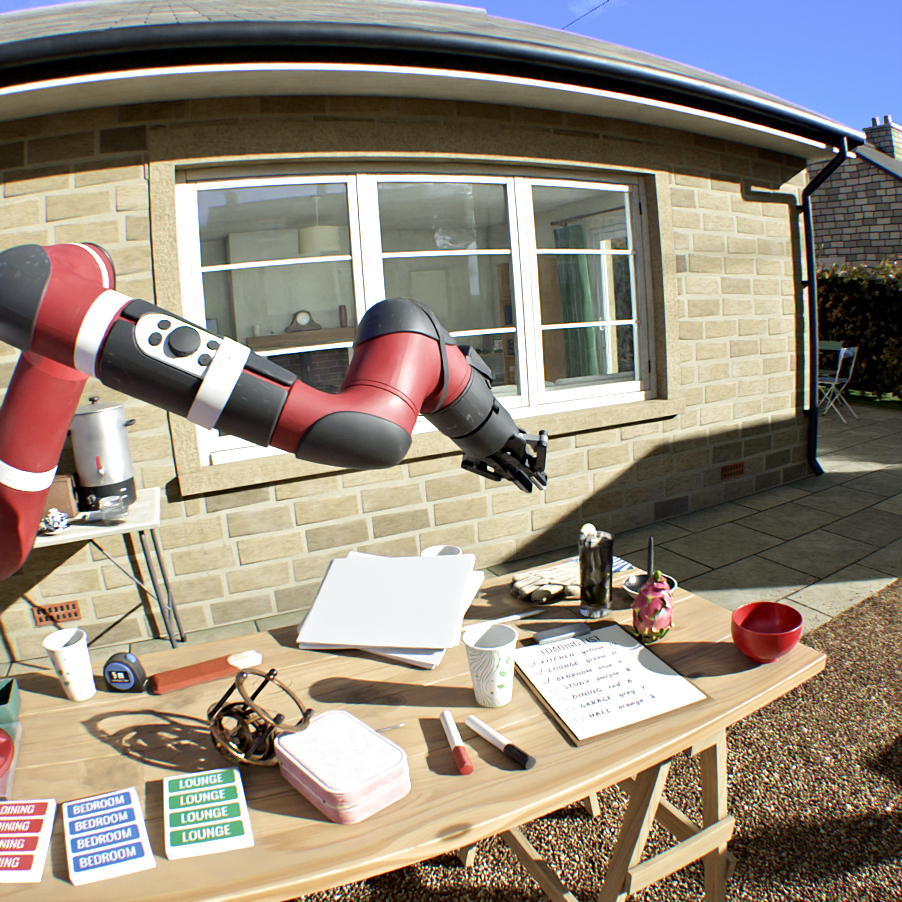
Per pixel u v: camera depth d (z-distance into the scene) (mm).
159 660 1092
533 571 1346
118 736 849
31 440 734
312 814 704
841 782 1504
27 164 2189
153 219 2472
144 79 2098
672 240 3620
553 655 1051
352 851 641
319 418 600
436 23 3018
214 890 568
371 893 1354
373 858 630
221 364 572
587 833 1519
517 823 704
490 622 1186
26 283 526
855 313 7758
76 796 700
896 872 1124
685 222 3654
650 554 1218
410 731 877
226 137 2533
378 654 1098
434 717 909
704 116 3154
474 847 1423
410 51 2407
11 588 2432
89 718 890
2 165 2139
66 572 2540
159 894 551
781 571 2992
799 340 4264
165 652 1123
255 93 2513
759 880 1238
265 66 2215
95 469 2236
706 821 1009
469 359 753
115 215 2405
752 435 4172
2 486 741
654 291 3717
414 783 762
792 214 4068
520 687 973
